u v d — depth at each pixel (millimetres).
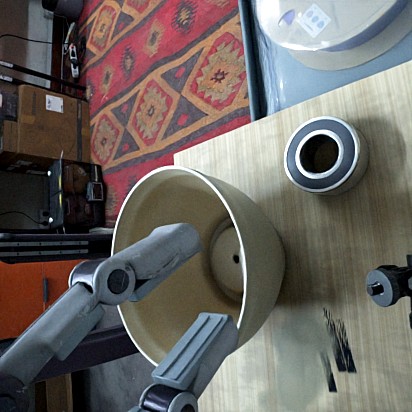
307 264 276
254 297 200
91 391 2339
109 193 2271
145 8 2081
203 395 353
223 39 1568
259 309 210
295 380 276
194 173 227
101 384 2237
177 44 1819
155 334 283
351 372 244
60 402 2154
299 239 283
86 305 79
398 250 227
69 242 960
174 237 106
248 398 310
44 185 2799
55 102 2361
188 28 1762
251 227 212
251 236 207
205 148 371
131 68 2152
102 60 2462
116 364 2107
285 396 282
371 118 245
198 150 379
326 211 267
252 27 494
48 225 2745
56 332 73
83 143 2482
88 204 2257
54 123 2333
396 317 225
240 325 193
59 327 74
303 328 275
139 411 97
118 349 1065
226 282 318
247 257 194
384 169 237
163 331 290
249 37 485
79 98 2570
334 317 257
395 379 222
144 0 2096
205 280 338
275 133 306
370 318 237
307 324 272
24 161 2305
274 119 307
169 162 1817
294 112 293
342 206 258
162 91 1894
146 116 1997
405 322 220
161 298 318
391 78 235
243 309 191
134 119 2091
